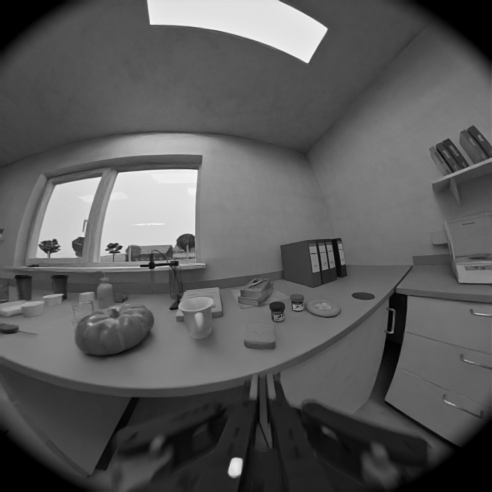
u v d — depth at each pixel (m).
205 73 0.430
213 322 0.326
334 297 0.391
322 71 0.366
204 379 0.124
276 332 0.252
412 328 0.208
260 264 0.861
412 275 0.342
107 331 0.143
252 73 0.453
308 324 0.261
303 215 1.078
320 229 1.107
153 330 0.259
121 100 0.451
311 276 0.569
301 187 1.166
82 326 0.126
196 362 0.162
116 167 0.793
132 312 0.223
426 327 0.164
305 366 0.171
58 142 0.475
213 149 0.980
